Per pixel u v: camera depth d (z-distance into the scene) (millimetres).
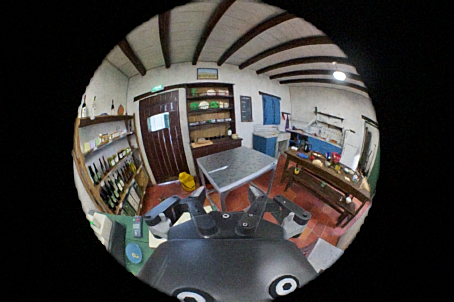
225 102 2050
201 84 1535
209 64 1540
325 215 642
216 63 1588
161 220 51
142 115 1312
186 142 2004
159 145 1709
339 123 1260
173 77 1351
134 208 729
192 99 1723
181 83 1494
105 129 455
